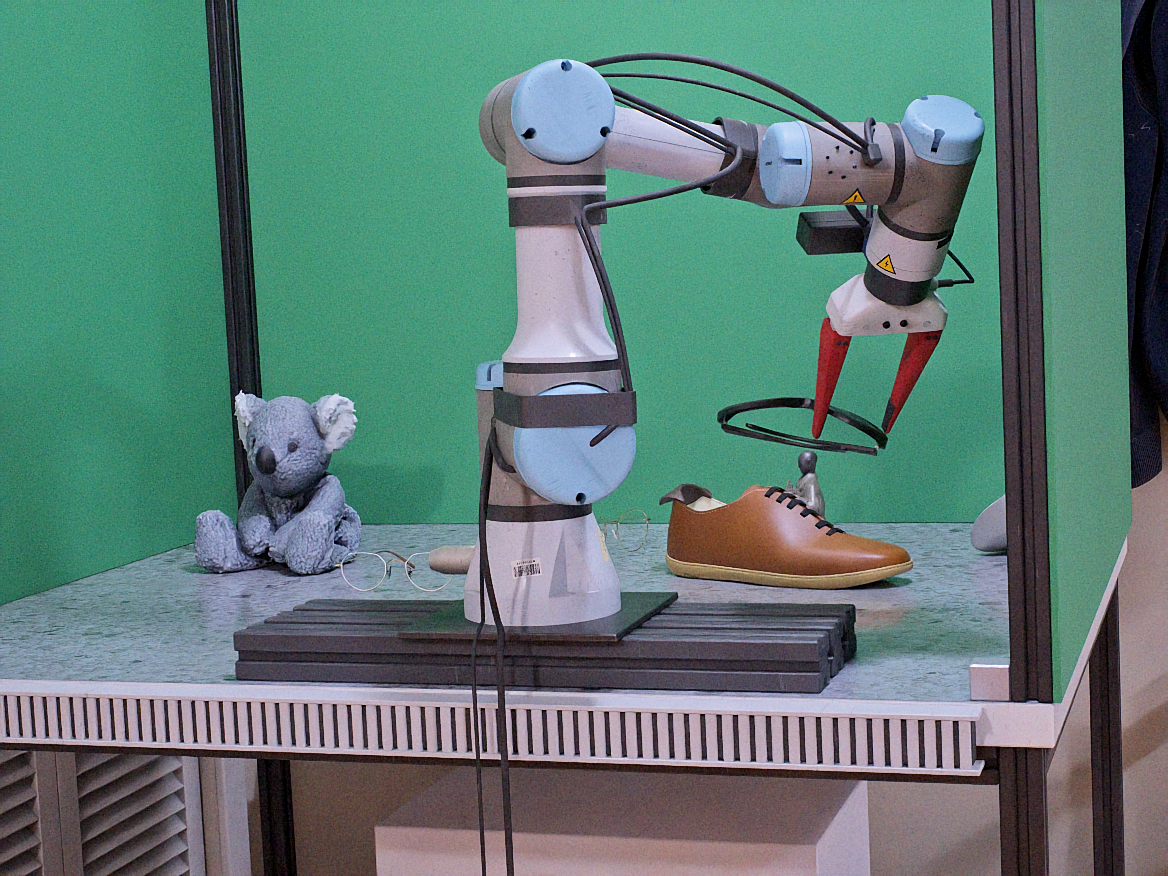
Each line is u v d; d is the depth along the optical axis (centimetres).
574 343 154.2
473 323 255.7
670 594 176.5
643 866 192.2
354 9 256.0
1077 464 166.6
